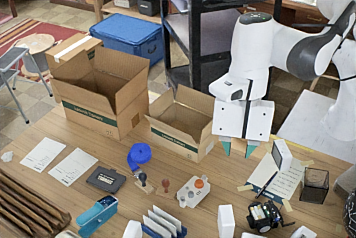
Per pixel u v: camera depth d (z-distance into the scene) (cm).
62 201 115.4
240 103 81.9
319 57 72.9
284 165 120.2
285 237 103.5
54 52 270.8
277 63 80.0
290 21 317.8
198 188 113.8
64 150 132.8
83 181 121.6
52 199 116.0
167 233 99.9
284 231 105.0
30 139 137.6
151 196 116.5
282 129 147.3
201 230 106.6
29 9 451.7
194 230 106.7
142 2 360.3
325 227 105.2
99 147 133.5
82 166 126.4
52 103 300.2
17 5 465.4
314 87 307.1
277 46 78.1
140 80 132.4
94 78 152.8
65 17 425.5
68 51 270.8
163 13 265.8
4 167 126.8
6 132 274.8
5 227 107.0
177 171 124.1
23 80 305.6
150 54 328.0
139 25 331.2
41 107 296.7
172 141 127.5
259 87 79.1
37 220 107.0
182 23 255.5
